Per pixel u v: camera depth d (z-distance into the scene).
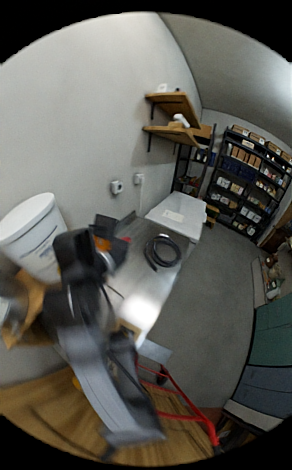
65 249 0.111
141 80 0.190
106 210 0.640
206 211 2.649
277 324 0.432
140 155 0.646
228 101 0.551
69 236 0.117
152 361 0.705
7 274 0.131
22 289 0.168
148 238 0.787
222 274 1.529
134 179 0.729
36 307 0.171
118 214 0.771
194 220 1.028
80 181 0.390
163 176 1.173
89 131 0.275
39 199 0.179
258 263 1.439
